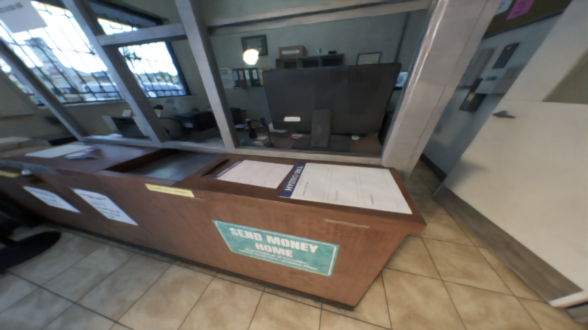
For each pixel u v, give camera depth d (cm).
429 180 181.5
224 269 91.5
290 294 86.0
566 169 74.4
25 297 88.3
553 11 99.9
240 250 67.5
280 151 57.7
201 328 74.8
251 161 56.1
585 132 69.5
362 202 35.0
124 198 64.9
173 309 81.6
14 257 107.2
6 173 81.3
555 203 77.5
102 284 93.2
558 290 75.9
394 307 79.7
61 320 78.9
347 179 43.6
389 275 93.0
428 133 41.5
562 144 75.8
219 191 40.6
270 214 45.3
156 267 101.2
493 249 102.8
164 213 63.9
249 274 85.2
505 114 97.7
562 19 76.6
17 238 124.8
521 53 116.7
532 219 85.3
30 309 83.3
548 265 79.2
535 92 85.3
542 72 82.9
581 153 70.4
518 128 91.9
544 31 104.6
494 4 27.0
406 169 49.0
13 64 64.7
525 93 89.2
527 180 87.6
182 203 54.7
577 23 72.3
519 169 91.1
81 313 81.2
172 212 61.4
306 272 64.2
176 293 87.9
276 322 75.9
